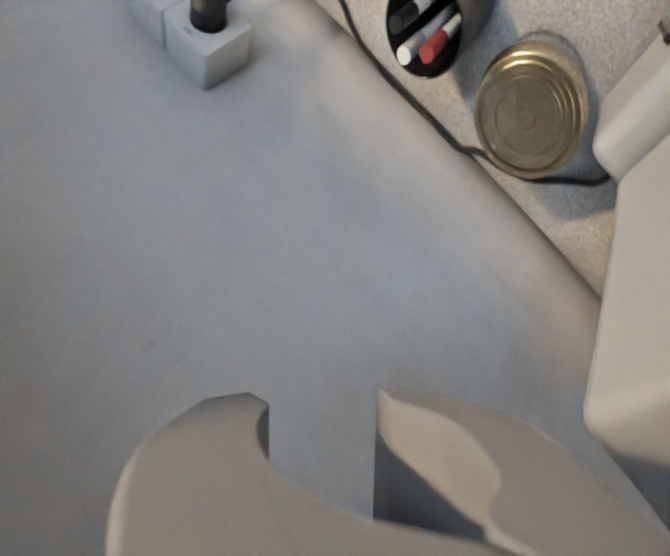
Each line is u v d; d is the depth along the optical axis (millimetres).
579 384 395
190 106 372
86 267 282
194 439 66
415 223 406
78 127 325
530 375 378
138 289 290
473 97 426
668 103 231
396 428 95
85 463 234
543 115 313
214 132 369
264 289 323
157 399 265
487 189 466
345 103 444
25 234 275
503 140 349
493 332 383
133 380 264
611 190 375
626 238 222
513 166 356
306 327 322
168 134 352
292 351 310
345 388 312
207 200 338
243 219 342
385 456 105
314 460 283
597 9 301
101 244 293
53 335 257
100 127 332
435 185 439
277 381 297
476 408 85
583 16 312
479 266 412
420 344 351
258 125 390
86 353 260
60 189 298
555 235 447
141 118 349
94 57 359
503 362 373
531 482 53
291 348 311
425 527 84
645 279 183
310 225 363
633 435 154
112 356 265
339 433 297
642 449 154
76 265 280
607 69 321
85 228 293
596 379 178
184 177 340
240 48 392
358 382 318
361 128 436
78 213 296
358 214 386
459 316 377
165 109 362
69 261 280
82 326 266
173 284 300
